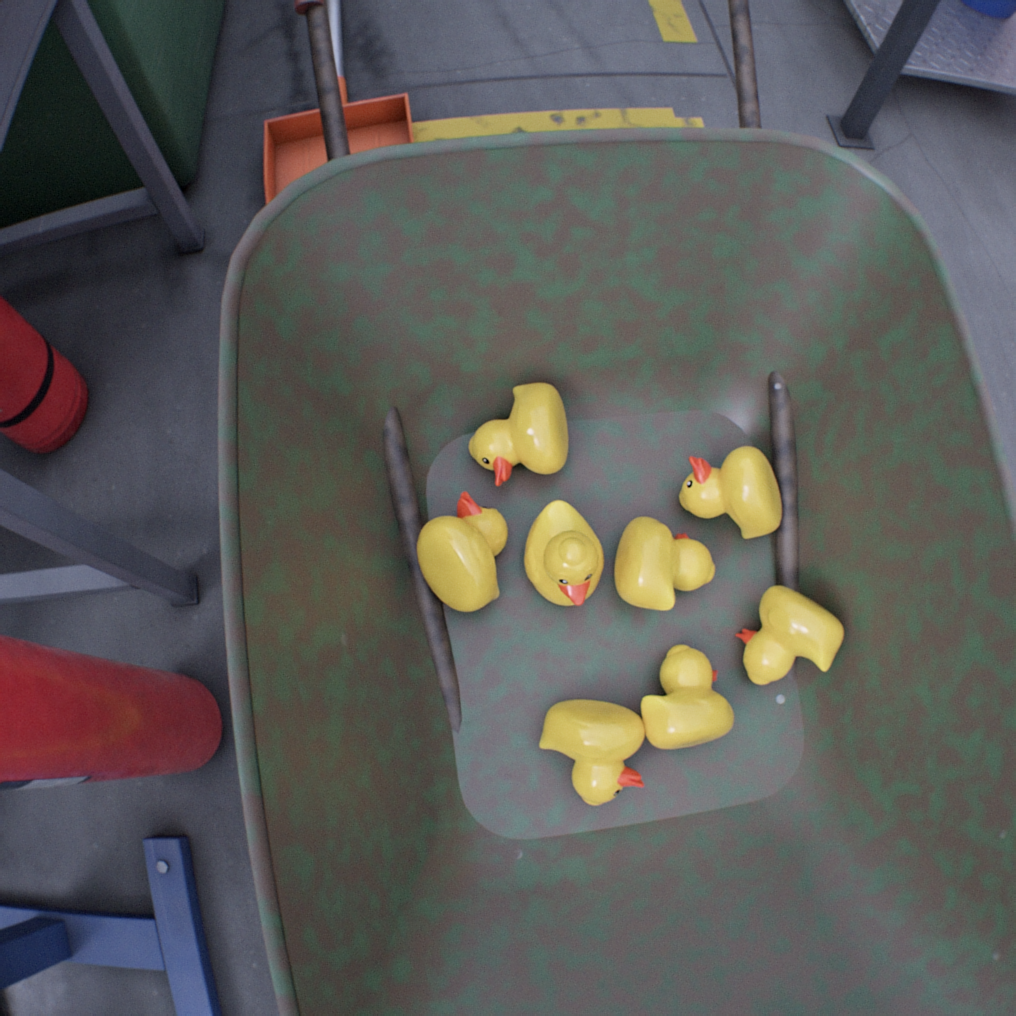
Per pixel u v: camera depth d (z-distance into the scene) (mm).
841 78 1378
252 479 563
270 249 605
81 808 1008
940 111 1379
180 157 1141
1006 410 1213
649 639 770
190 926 943
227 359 567
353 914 553
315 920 510
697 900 663
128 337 1182
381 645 689
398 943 593
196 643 1076
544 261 706
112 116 864
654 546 715
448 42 1350
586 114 1312
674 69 1353
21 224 1055
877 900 624
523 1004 589
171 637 1076
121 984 945
